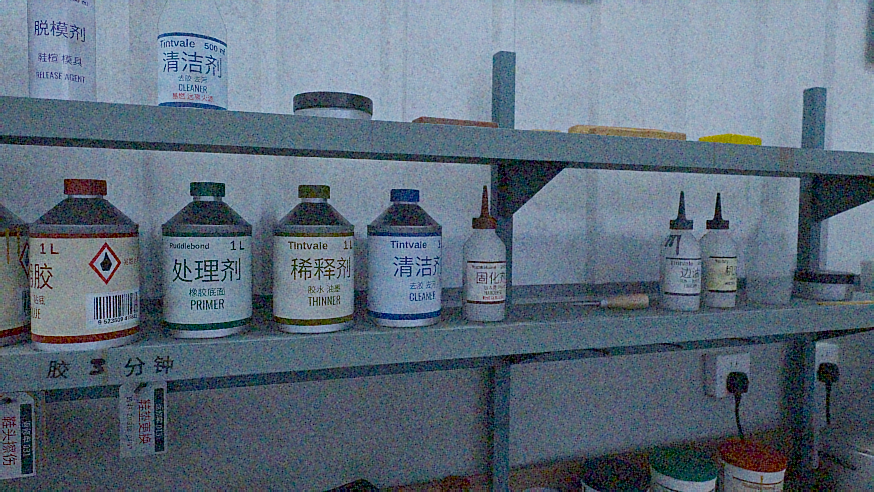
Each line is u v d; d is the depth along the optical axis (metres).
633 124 1.091
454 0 0.963
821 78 1.242
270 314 0.873
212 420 0.853
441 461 0.976
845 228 1.287
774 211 1.216
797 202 1.236
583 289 1.050
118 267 0.612
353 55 0.913
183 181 0.841
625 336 0.776
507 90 0.928
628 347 1.010
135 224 0.636
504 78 0.926
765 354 1.204
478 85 0.984
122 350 0.579
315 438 0.904
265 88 0.855
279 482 0.890
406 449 0.955
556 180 1.042
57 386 0.562
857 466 0.967
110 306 0.605
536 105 1.022
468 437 0.990
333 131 0.636
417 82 0.949
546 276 1.045
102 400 0.805
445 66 0.963
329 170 0.909
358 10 0.912
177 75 0.647
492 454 0.956
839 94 1.237
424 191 0.962
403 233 0.733
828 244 1.248
